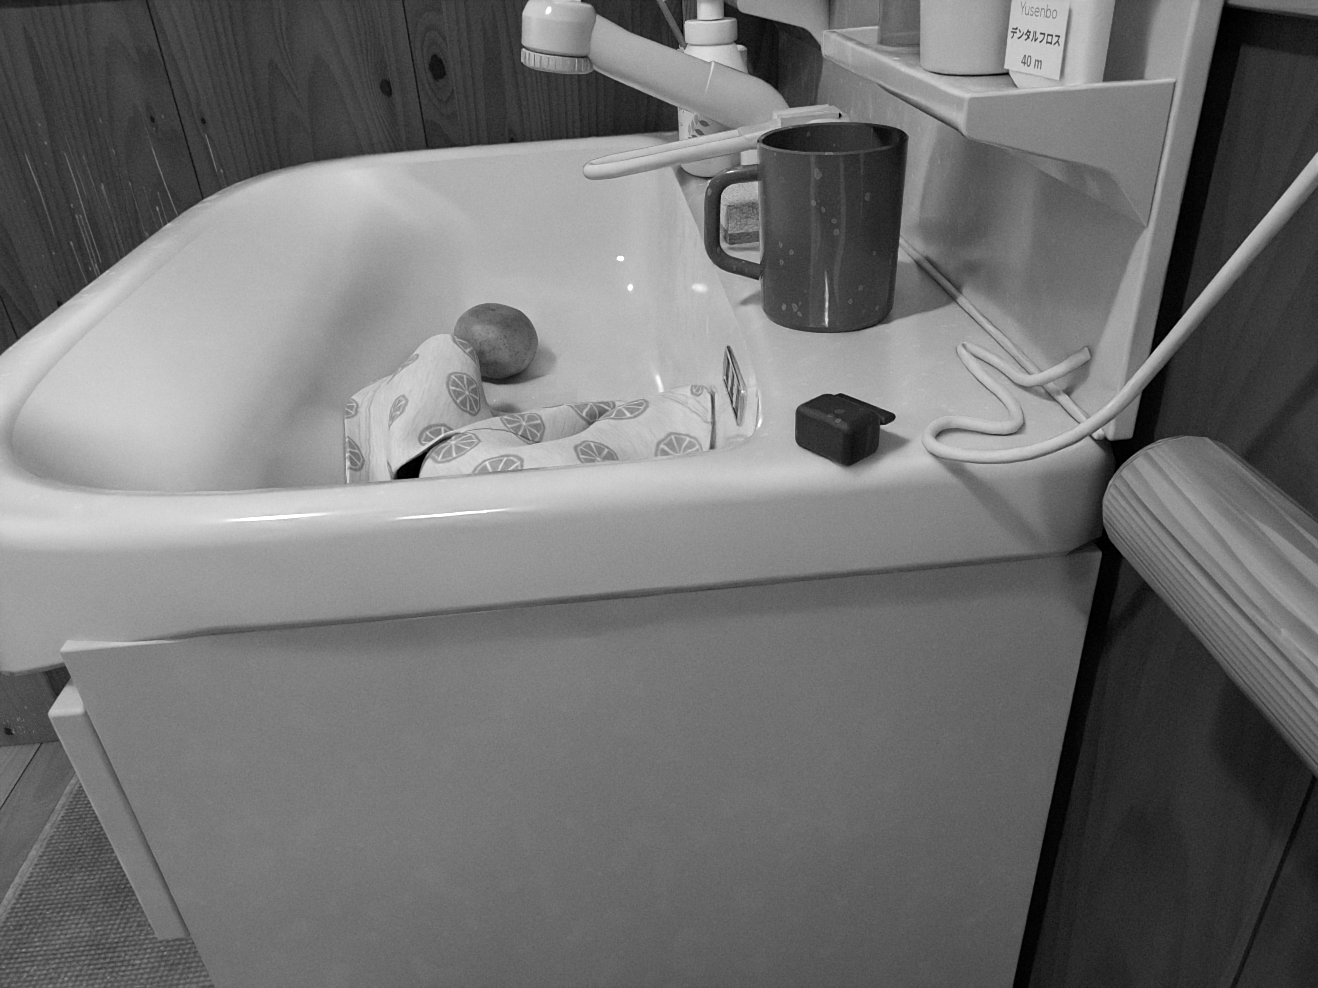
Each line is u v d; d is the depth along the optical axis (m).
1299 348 0.327
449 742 0.470
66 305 0.647
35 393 0.546
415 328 0.984
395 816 0.492
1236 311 0.358
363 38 0.993
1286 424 0.336
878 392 0.469
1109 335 0.405
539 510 0.406
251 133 1.029
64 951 1.107
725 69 0.764
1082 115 0.347
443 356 0.799
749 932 0.561
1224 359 0.367
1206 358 0.378
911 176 0.636
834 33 0.515
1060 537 0.434
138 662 0.432
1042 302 0.464
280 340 0.756
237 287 0.784
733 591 0.440
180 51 0.985
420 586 0.418
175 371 0.647
